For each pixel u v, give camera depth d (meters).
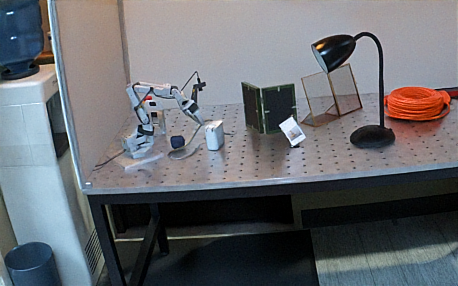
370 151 1.973
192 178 1.761
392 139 2.046
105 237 1.715
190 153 1.956
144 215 2.778
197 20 2.366
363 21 2.514
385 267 2.514
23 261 1.986
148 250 2.196
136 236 2.693
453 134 2.105
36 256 2.028
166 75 2.394
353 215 2.896
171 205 2.798
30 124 1.937
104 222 1.702
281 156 1.938
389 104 2.294
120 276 1.763
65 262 2.103
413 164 1.864
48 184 2.010
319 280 2.414
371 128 2.053
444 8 2.572
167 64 2.383
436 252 2.626
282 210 2.915
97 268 2.279
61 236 2.073
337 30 2.501
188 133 2.144
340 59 1.908
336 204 2.865
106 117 2.011
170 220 2.817
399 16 2.541
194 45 2.389
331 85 2.292
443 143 2.027
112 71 2.137
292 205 2.815
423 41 2.591
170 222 2.819
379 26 2.534
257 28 2.428
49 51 2.349
